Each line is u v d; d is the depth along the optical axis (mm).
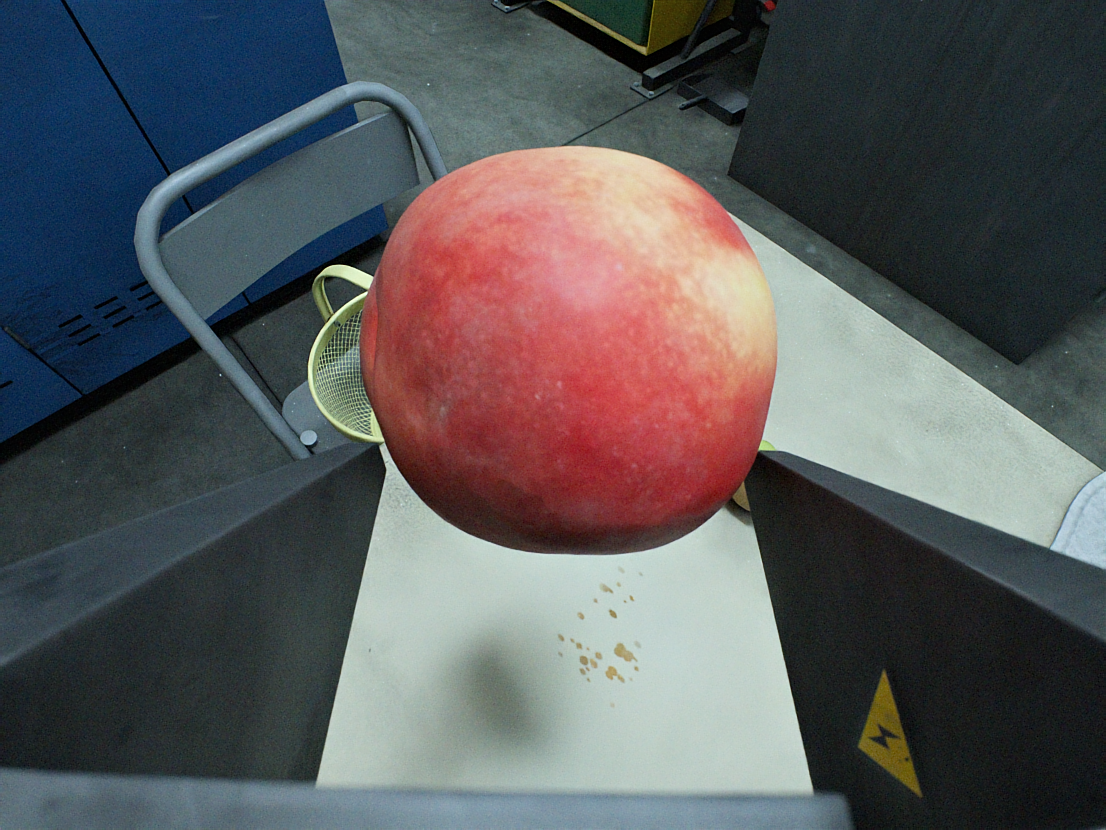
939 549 66
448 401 93
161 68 1014
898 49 1279
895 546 74
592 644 433
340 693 416
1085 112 1094
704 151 1904
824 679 92
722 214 106
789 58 1478
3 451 1341
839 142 1505
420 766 393
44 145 973
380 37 2257
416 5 2385
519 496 95
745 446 104
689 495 100
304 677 90
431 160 815
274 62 1131
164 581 56
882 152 1436
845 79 1403
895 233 1530
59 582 53
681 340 90
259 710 76
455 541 473
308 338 1510
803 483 102
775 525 114
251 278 768
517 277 89
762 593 453
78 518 1259
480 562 464
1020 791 53
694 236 95
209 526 69
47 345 1193
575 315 87
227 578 68
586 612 445
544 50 2210
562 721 407
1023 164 1222
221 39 1046
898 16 1242
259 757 76
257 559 75
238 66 1093
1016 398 1426
